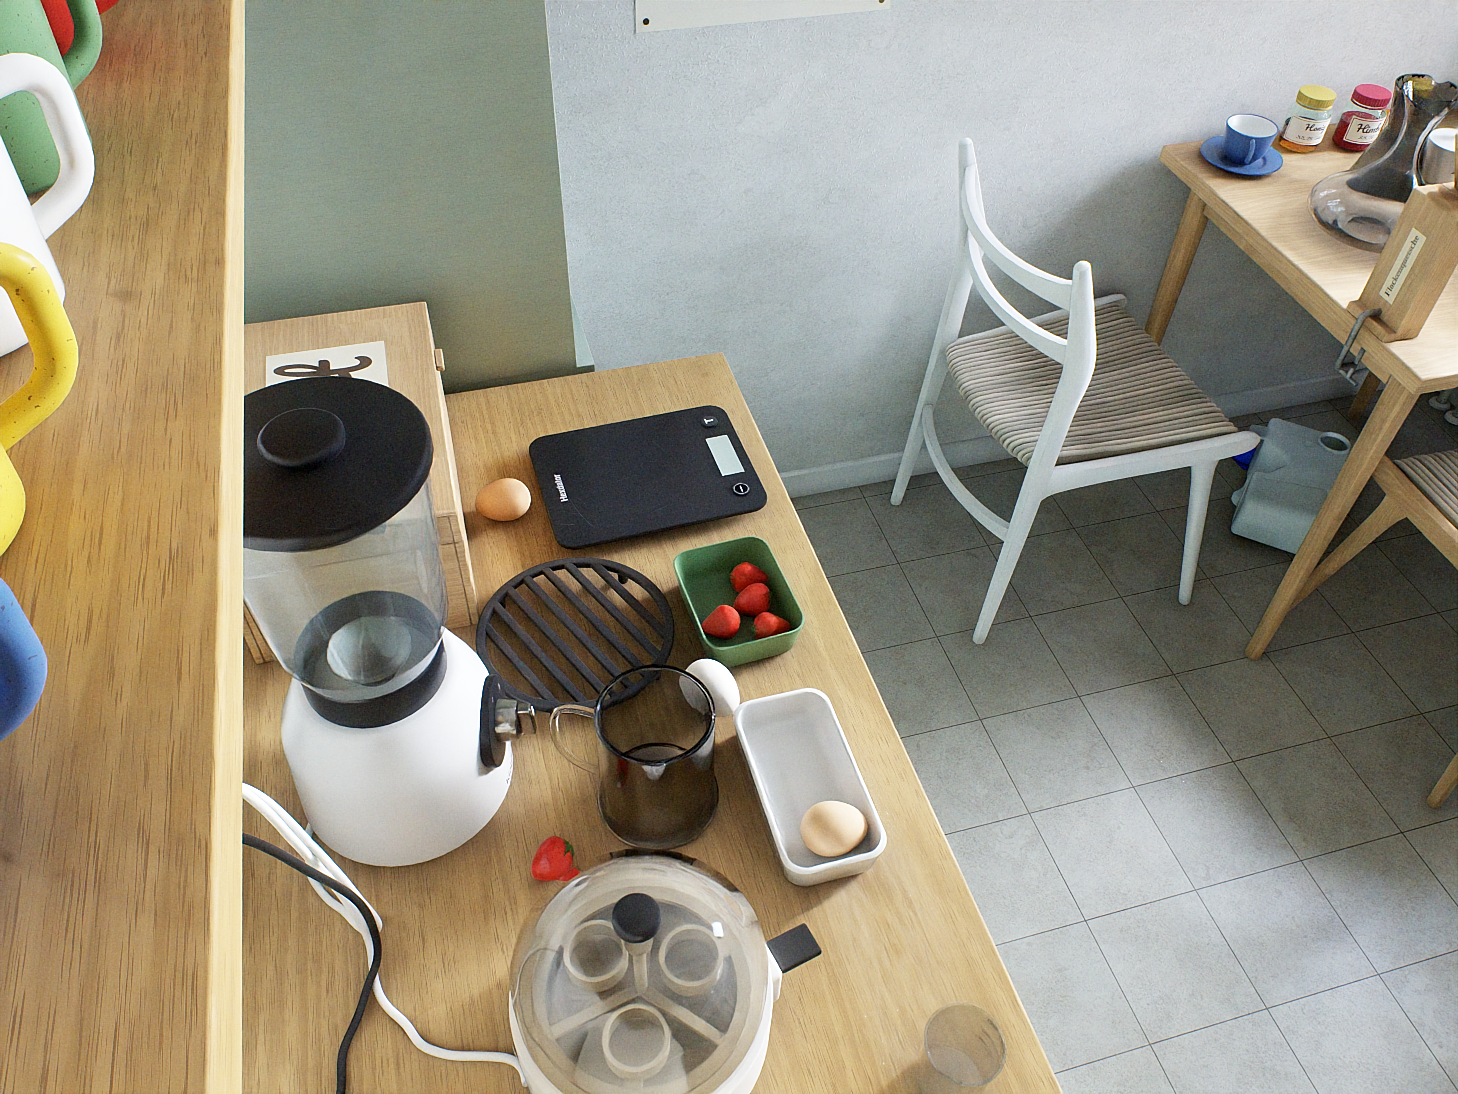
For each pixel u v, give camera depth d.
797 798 0.948
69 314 0.459
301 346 1.115
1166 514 2.487
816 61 1.813
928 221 2.090
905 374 2.345
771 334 2.175
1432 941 1.831
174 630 0.350
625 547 1.147
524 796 0.950
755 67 1.792
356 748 0.812
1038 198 2.122
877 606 2.287
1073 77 1.961
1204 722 2.113
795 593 1.110
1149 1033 1.721
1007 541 2.047
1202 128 2.113
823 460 2.457
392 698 0.800
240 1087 0.281
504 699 0.898
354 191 1.122
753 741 0.985
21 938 0.283
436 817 0.866
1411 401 1.745
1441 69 2.169
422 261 1.194
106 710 0.330
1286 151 2.080
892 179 2.006
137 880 0.294
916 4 1.791
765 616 1.045
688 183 1.902
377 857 0.882
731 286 2.072
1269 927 1.841
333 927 0.869
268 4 0.984
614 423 1.249
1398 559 2.410
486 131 1.116
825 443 2.422
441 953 0.857
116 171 0.536
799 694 0.987
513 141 1.130
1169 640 2.245
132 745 0.322
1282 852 1.933
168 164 0.542
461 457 1.233
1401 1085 1.677
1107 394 2.080
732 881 0.902
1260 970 1.792
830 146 1.926
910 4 1.789
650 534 1.160
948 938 0.874
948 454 2.535
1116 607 2.300
